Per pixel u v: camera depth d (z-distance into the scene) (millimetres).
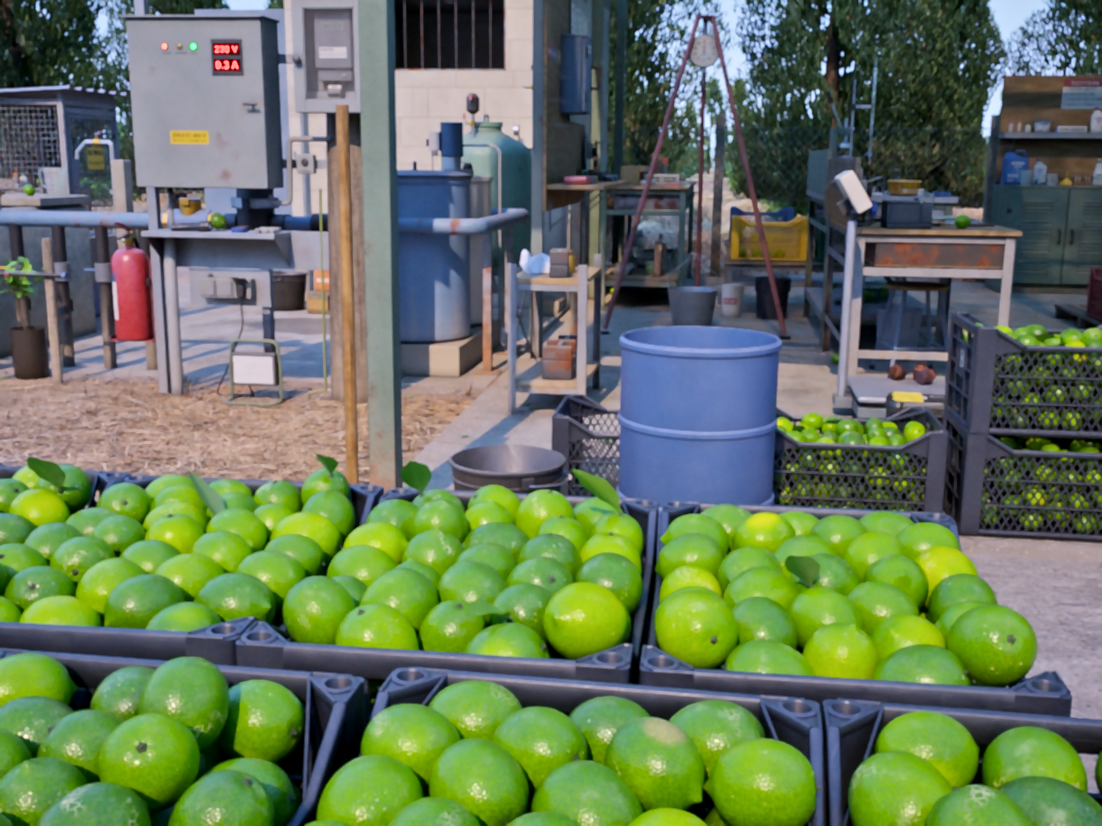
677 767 857
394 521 1422
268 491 1548
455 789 824
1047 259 9569
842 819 870
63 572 1241
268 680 1013
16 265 5771
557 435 3430
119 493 1494
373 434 3390
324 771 915
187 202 5561
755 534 1392
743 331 3040
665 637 1092
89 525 1427
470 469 2922
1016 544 3263
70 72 14748
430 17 10450
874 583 1202
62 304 5793
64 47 14502
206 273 5085
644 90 12958
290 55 4846
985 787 781
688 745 873
